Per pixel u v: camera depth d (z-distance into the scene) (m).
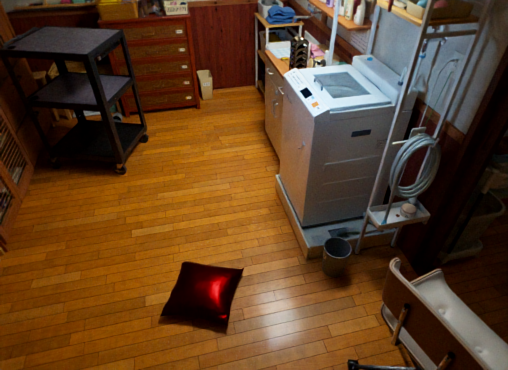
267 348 1.940
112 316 2.084
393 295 1.331
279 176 2.841
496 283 2.250
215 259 2.397
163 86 3.732
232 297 2.120
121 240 2.525
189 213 2.729
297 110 2.134
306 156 2.108
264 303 2.148
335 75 2.260
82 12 3.490
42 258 2.406
